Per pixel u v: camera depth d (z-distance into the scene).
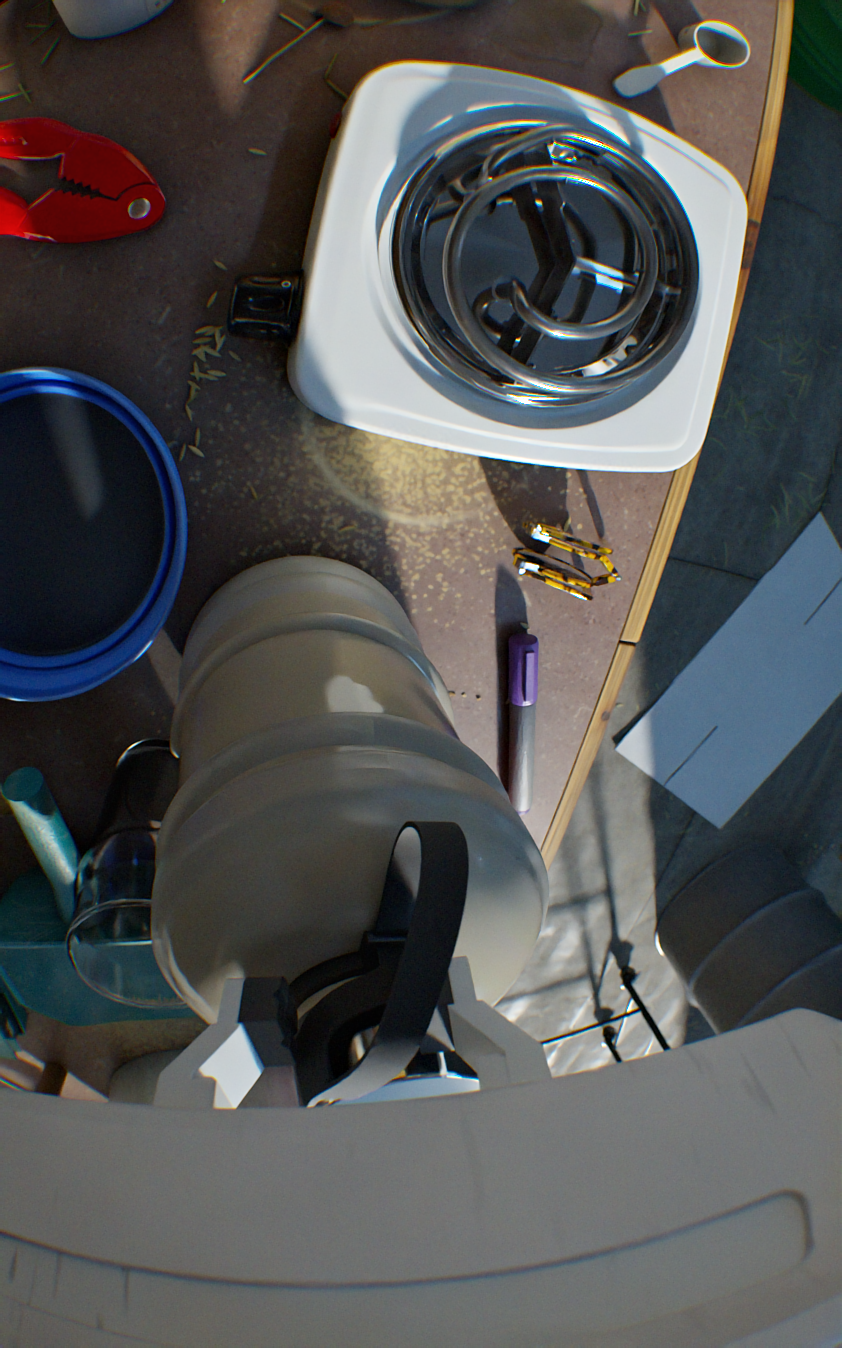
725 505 1.480
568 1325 0.058
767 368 1.319
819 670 1.880
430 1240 0.073
